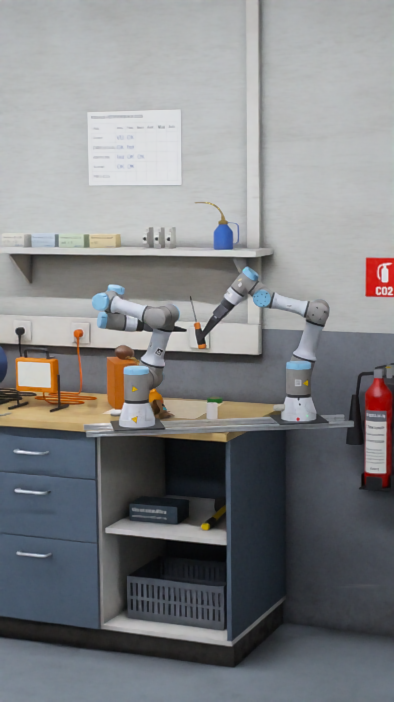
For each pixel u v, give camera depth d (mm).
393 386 5223
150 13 5427
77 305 5724
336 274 5259
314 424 4894
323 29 5157
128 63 5492
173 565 5684
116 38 5499
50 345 5798
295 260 5317
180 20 5380
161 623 5177
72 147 5639
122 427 4814
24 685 4880
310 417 4909
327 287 5280
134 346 5597
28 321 5768
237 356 5463
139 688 4840
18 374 5366
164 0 5396
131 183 5550
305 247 5294
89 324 5660
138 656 5158
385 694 4760
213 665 5058
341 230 5229
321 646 5248
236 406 5377
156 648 5150
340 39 5136
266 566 5280
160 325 4794
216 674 4967
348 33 5121
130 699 4739
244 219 5380
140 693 4793
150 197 5528
